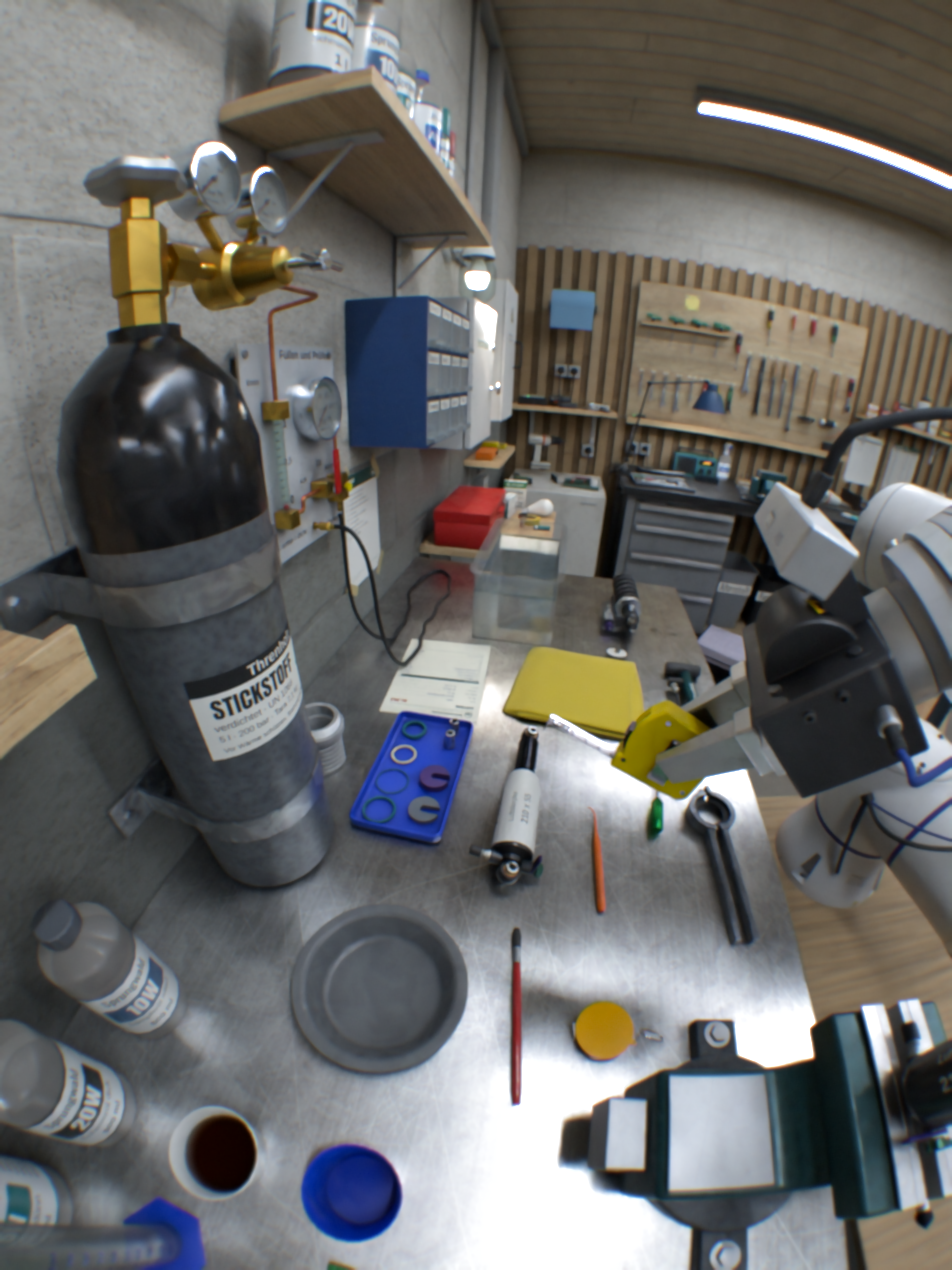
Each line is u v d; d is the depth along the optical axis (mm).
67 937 213
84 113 167
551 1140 244
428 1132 248
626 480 2157
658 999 342
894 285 1746
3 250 169
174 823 434
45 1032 236
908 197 1325
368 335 646
